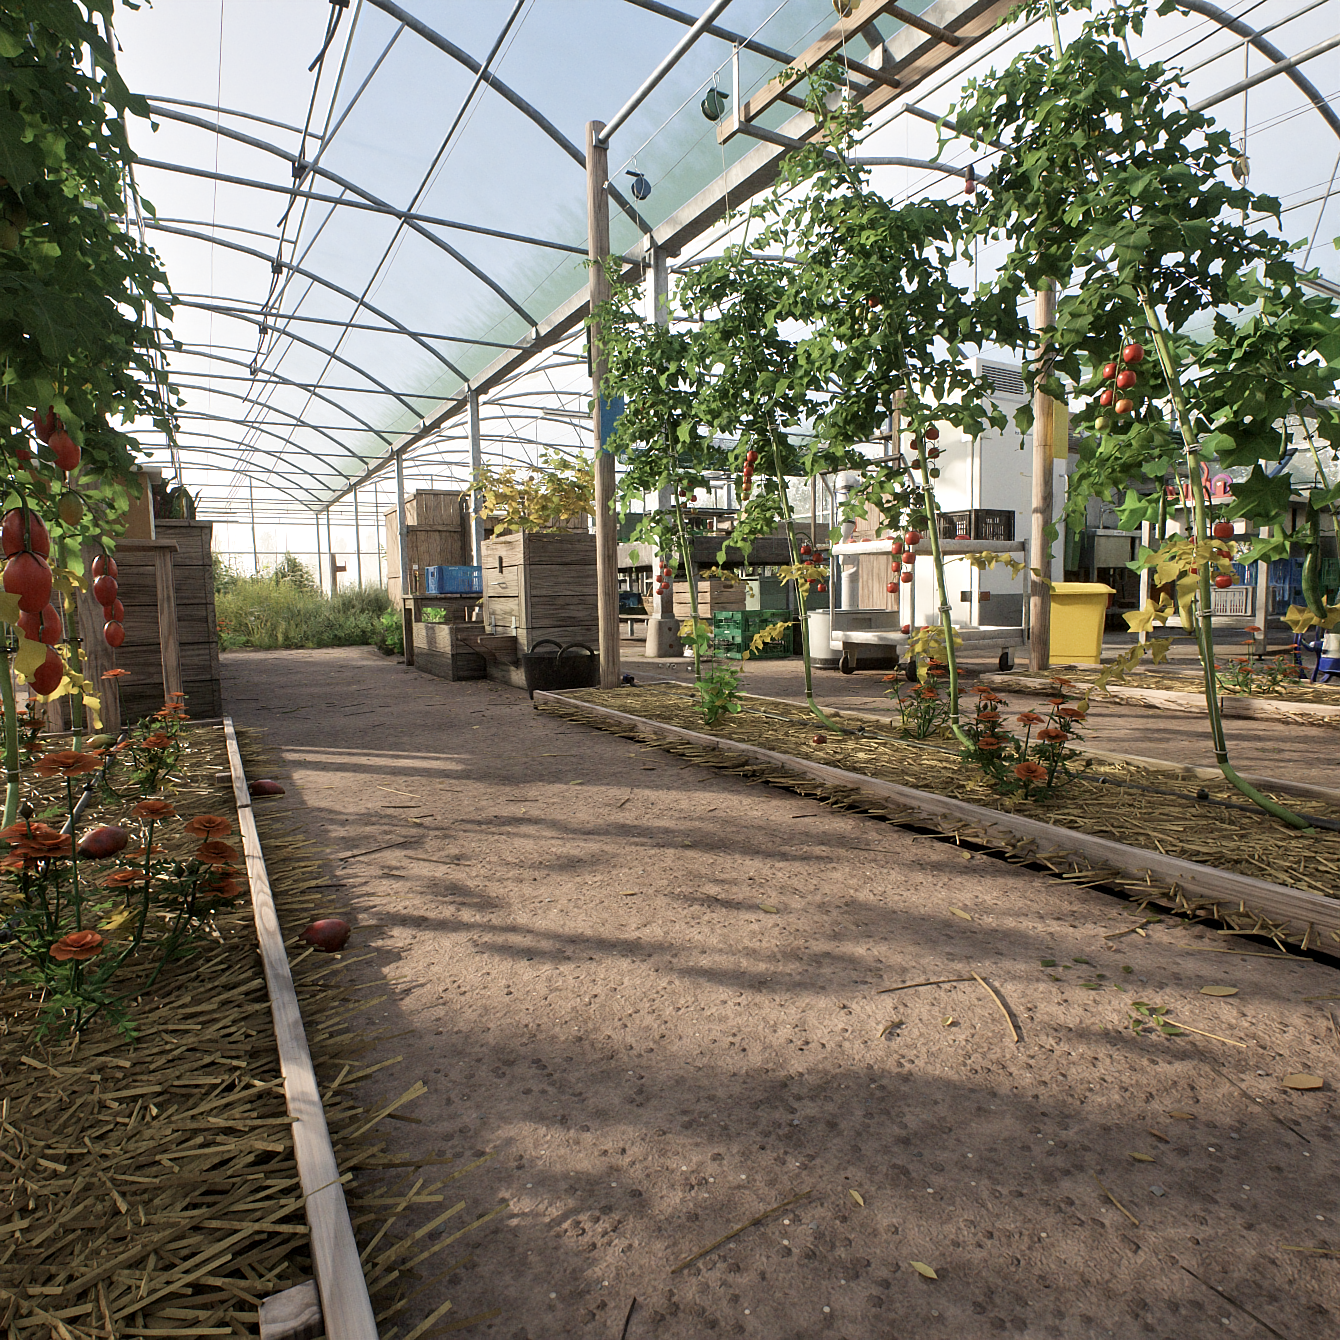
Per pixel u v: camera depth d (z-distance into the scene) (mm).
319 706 3176
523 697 3306
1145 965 887
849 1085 687
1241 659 2481
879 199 1570
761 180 4216
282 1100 596
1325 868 1009
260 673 4646
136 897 976
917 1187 566
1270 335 2480
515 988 868
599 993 854
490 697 3342
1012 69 1514
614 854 1310
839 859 1263
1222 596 4483
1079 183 1267
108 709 2251
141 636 2799
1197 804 1302
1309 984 835
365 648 6704
